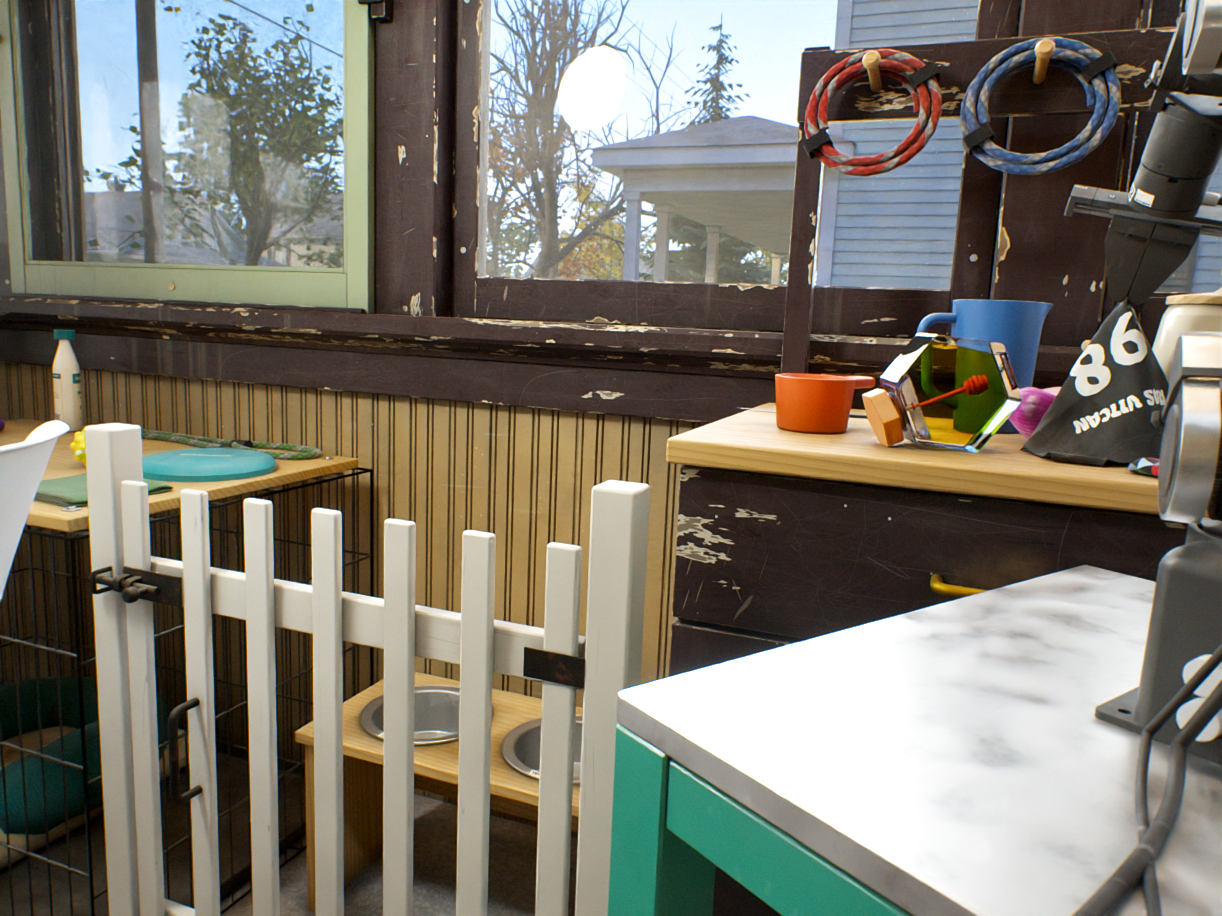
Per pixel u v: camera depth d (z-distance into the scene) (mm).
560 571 827
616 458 1465
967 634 512
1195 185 748
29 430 1746
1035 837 308
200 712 1026
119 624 1058
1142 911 271
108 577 1037
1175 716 380
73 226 2015
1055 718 405
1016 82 1073
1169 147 738
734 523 848
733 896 895
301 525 1731
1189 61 502
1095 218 1167
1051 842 306
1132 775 355
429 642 907
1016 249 1206
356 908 1380
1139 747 360
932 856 294
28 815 1420
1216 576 366
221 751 1808
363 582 1693
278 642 1792
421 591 1646
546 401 1478
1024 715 407
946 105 1104
